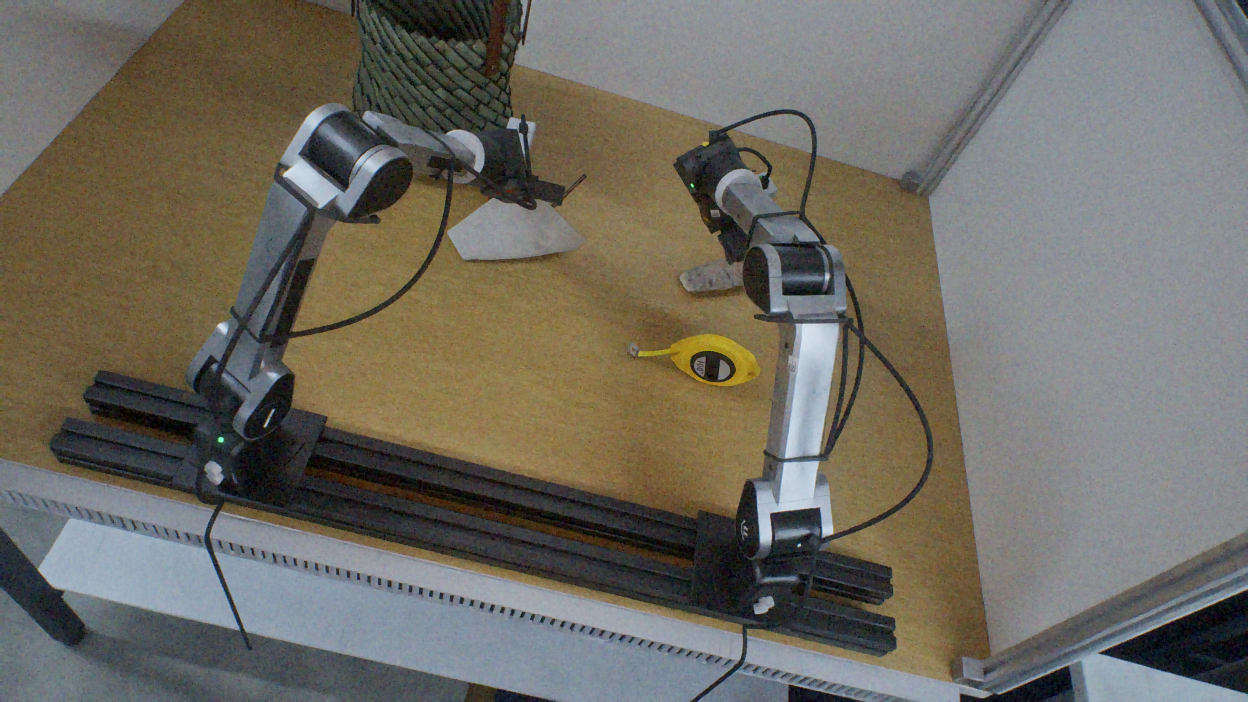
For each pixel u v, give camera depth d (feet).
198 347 3.485
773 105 5.148
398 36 3.708
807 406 2.805
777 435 2.859
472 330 3.885
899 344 4.534
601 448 3.677
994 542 3.724
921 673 3.412
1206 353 2.823
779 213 2.967
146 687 5.214
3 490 2.997
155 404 3.151
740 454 3.841
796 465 2.871
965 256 4.705
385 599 5.155
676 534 3.368
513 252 4.139
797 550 2.973
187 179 4.002
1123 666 3.769
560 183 4.632
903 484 3.970
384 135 2.500
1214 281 2.871
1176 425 2.869
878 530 3.779
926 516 3.891
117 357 3.368
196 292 3.641
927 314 4.736
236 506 3.130
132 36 4.358
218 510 2.916
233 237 3.865
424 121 4.051
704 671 5.379
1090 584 3.072
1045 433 3.572
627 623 3.245
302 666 5.508
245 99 4.419
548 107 5.005
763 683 5.428
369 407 3.516
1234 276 2.790
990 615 3.612
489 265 4.148
